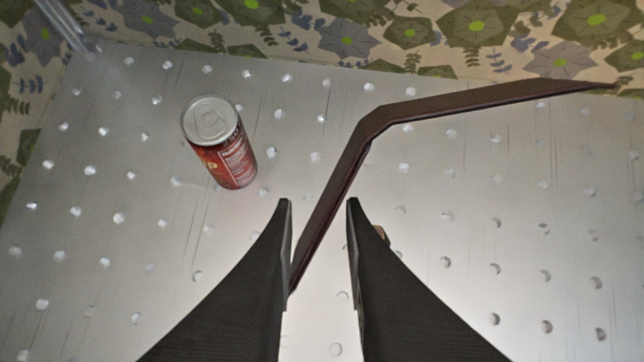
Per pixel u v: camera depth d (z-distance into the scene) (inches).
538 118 21.29
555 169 20.35
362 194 20.12
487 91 6.27
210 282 18.87
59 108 22.04
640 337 17.75
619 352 17.57
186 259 19.24
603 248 19.03
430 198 19.98
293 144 21.07
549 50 19.33
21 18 19.61
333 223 19.67
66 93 22.34
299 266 5.91
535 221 19.51
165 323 18.32
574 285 18.51
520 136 20.97
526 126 21.15
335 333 18.04
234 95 22.09
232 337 3.84
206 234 20.09
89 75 22.69
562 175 20.24
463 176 20.32
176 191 20.36
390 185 20.24
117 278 19.01
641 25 17.34
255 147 21.06
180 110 21.86
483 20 18.27
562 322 18.01
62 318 18.47
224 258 19.22
